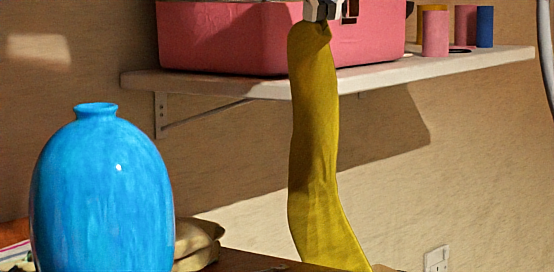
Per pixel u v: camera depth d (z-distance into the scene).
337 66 1.212
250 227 1.468
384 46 1.281
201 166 1.368
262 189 1.483
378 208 1.756
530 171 2.282
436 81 1.884
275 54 1.121
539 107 2.290
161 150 1.302
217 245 0.941
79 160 0.669
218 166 1.397
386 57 1.288
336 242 0.980
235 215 1.437
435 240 1.939
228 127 1.406
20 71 1.109
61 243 0.672
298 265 0.906
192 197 1.359
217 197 1.401
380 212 1.763
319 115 0.966
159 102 1.286
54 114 1.154
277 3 1.111
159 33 1.219
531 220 2.313
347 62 1.224
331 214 0.978
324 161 0.975
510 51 1.487
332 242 0.981
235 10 1.136
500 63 1.463
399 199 1.812
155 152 0.702
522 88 2.204
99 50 1.200
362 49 1.244
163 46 1.218
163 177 0.699
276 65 1.124
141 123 1.268
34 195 0.684
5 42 1.090
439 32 1.373
